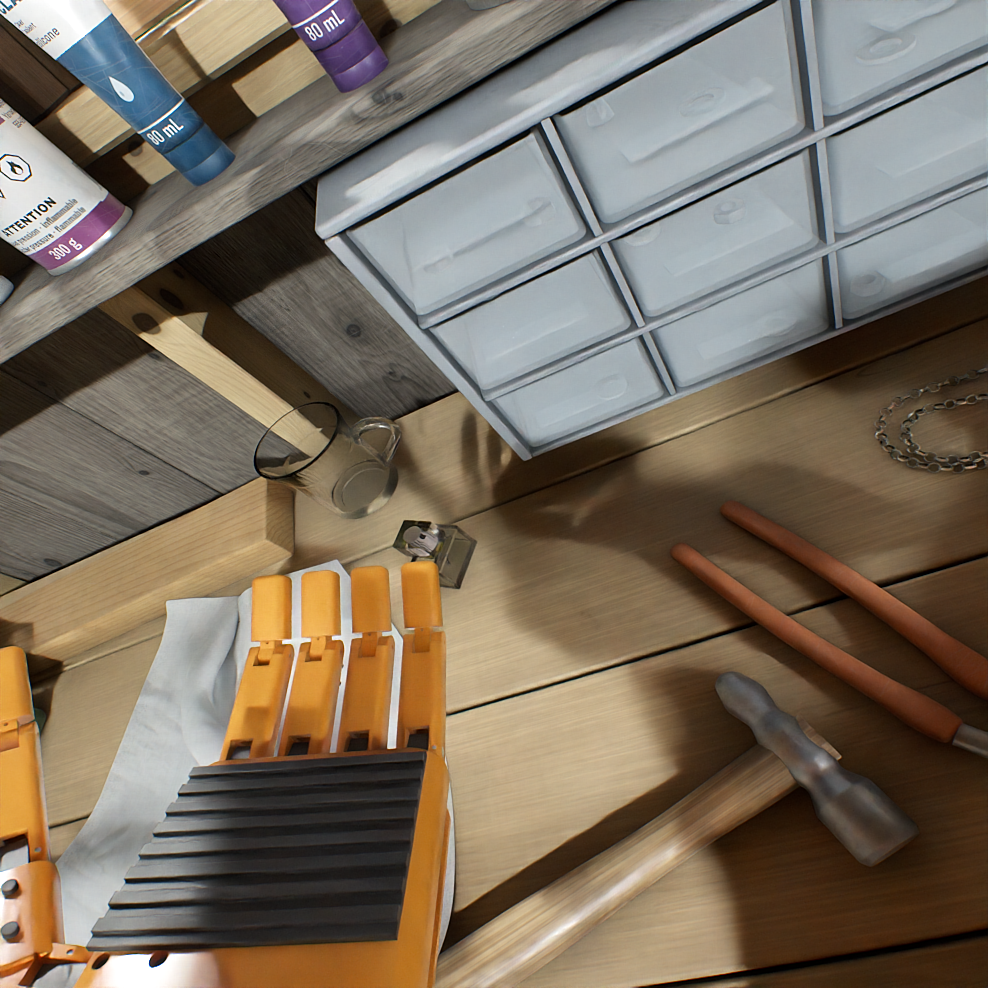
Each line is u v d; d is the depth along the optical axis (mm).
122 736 524
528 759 362
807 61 261
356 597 242
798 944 263
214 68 344
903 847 267
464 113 291
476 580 455
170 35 330
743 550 378
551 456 493
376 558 513
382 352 646
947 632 306
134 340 589
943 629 308
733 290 354
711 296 357
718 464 421
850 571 331
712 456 427
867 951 268
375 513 546
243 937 139
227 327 553
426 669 223
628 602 392
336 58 301
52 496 750
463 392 388
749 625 356
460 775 374
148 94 301
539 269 324
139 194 402
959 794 269
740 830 297
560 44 288
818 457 392
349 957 134
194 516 605
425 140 292
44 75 381
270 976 132
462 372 383
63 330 569
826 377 425
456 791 370
